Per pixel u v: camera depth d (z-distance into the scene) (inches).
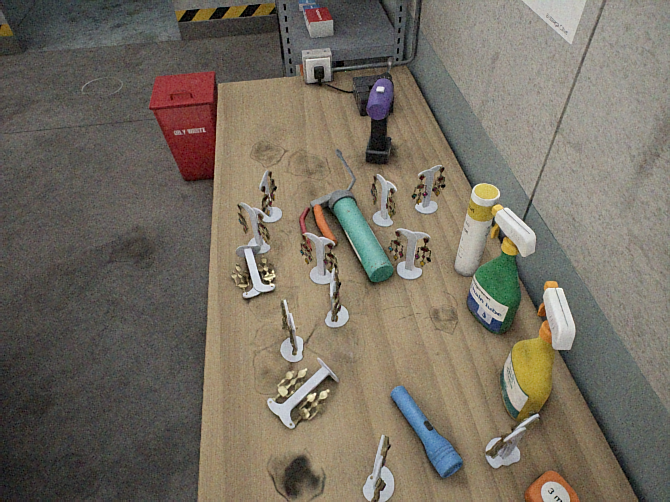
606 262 31.13
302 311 40.13
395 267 43.17
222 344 38.15
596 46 29.51
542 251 39.10
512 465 31.28
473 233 38.30
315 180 52.01
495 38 42.68
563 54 32.96
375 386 35.32
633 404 30.30
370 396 34.79
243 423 33.69
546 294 27.93
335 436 32.88
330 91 65.03
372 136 51.44
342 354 37.23
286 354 37.25
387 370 36.18
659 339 27.33
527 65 37.83
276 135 58.15
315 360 36.93
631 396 30.39
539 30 35.54
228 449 32.48
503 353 36.91
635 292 28.79
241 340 38.35
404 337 38.12
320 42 71.25
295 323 39.32
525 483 30.52
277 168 53.66
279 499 30.27
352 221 44.03
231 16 157.80
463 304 40.17
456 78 53.15
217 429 33.45
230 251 45.10
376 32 73.09
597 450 31.80
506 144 43.09
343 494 30.36
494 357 36.69
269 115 61.29
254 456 32.12
